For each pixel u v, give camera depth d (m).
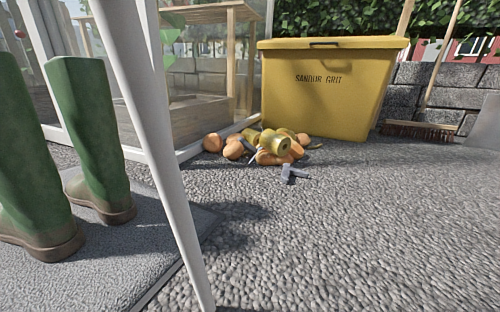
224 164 0.858
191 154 0.903
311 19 1.873
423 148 1.180
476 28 1.802
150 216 0.516
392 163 0.945
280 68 1.232
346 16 1.715
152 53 0.614
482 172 0.891
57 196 0.358
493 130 1.187
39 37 0.744
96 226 0.475
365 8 1.601
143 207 0.549
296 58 1.175
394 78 1.544
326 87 1.175
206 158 0.910
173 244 0.437
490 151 1.179
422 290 0.374
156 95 0.123
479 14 1.457
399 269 0.414
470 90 1.395
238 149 0.857
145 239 0.445
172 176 0.153
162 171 0.147
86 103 0.359
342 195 0.668
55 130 0.948
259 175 0.777
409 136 1.373
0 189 0.314
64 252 0.383
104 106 0.382
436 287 0.381
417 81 1.486
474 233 0.523
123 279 0.359
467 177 0.837
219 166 0.837
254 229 0.504
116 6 0.093
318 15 1.828
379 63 1.033
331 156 0.997
